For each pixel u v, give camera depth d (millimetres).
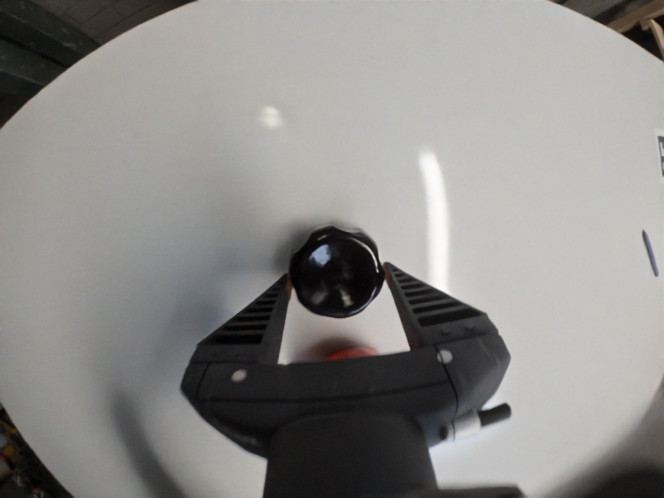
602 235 214
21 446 505
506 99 190
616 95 188
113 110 180
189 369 95
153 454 240
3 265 195
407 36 181
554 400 247
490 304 217
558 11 171
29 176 182
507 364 83
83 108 177
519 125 194
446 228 206
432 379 78
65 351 215
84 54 379
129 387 222
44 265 198
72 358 216
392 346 219
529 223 208
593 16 474
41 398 229
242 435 73
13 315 206
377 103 190
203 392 83
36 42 238
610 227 213
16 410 240
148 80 178
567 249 213
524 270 214
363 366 90
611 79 184
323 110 190
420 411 69
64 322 209
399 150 196
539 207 206
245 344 118
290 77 185
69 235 195
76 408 229
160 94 181
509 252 211
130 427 232
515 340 225
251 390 83
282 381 87
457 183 201
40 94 167
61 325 209
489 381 76
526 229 208
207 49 177
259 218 200
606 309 230
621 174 204
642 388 282
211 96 184
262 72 183
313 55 182
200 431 231
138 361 216
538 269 215
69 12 280
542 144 197
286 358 218
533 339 227
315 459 51
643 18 258
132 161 189
